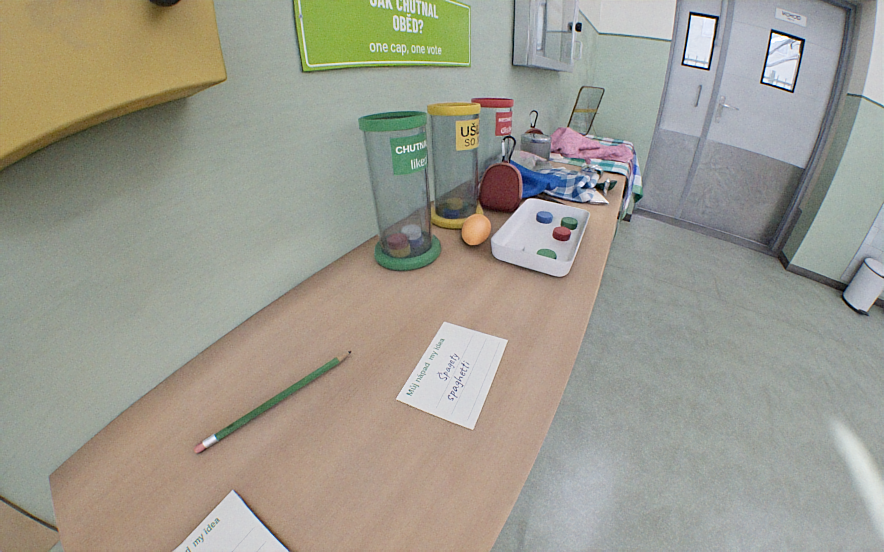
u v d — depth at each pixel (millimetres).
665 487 718
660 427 896
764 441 755
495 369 271
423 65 449
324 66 306
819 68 1100
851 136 998
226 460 184
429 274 398
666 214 2347
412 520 164
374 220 483
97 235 164
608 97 1869
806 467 613
